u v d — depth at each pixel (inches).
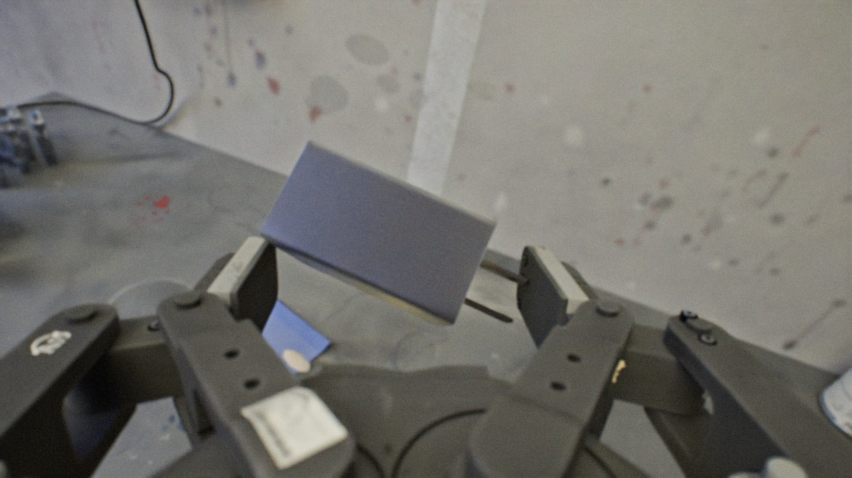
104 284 18.37
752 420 3.08
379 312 19.73
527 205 22.21
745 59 16.17
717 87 16.91
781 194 18.25
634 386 4.19
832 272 19.31
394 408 3.02
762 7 15.23
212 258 20.37
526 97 19.35
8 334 16.13
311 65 21.77
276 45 21.78
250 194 24.12
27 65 27.99
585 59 17.81
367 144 23.23
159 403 15.25
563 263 5.69
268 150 25.56
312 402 2.54
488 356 18.99
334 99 22.40
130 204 22.01
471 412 3.01
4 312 16.72
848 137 16.47
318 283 20.35
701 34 16.17
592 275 23.25
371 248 4.94
